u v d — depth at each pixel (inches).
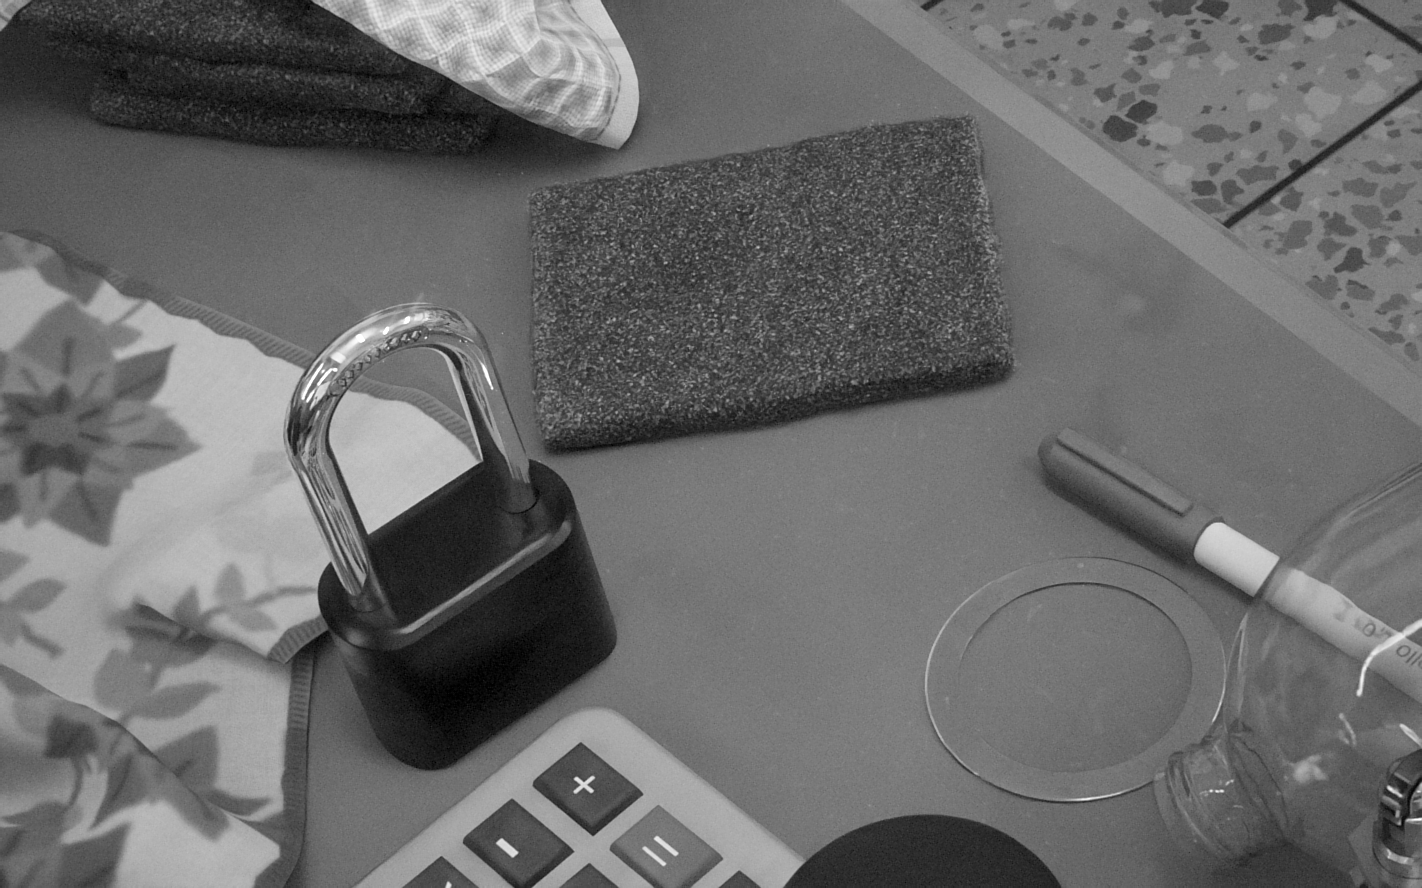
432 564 23.18
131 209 28.51
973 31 71.34
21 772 23.78
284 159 28.61
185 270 27.90
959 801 23.08
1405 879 18.99
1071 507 24.64
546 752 23.32
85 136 29.24
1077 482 24.41
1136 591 23.98
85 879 22.68
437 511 23.49
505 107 27.06
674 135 27.99
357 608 22.99
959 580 24.36
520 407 26.23
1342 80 68.51
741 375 25.54
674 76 28.48
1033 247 26.45
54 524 26.08
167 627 25.14
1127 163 26.97
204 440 26.46
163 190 28.61
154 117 28.91
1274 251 65.69
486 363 22.19
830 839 23.05
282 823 23.68
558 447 25.70
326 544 22.44
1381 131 67.36
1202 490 24.54
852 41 28.40
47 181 28.93
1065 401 25.33
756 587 24.63
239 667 24.87
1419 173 66.42
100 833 22.83
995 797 23.05
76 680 25.02
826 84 28.10
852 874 16.21
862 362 25.43
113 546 25.86
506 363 26.57
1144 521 24.05
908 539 24.69
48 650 25.26
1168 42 70.12
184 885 22.73
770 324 25.86
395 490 25.49
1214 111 68.54
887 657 24.01
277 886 22.92
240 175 28.57
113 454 26.53
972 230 26.15
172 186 28.62
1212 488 24.53
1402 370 24.98
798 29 28.61
